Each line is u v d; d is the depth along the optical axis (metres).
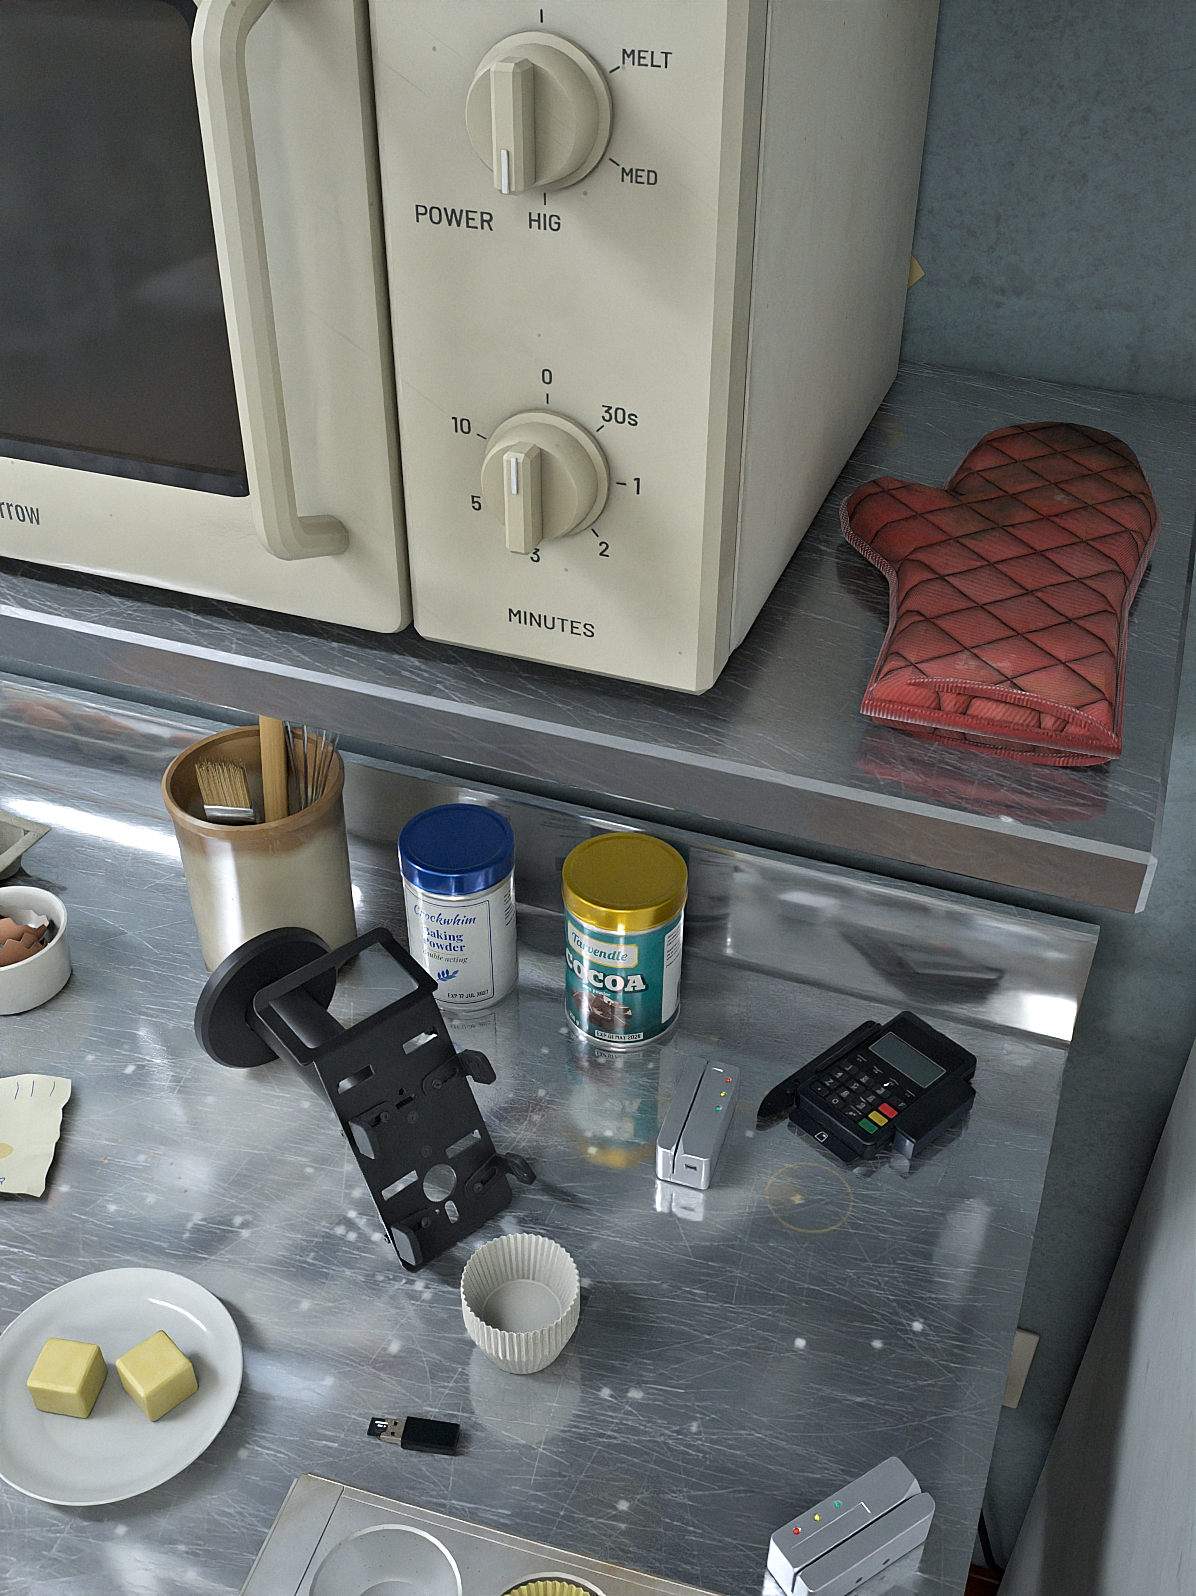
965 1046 1.075
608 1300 0.907
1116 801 0.541
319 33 0.470
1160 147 0.774
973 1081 1.048
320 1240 0.941
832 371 0.646
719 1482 0.815
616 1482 0.815
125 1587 0.765
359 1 0.464
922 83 0.704
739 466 0.532
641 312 0.486
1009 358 0.865
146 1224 0.949
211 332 0.559
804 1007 1.106
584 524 0.533
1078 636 0.585
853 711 0.586
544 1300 0.877
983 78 0.786
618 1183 0.978
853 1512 0.770
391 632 0.601
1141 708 0.589
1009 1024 1.084
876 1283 0.917
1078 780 0.551
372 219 0.504
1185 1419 0.728
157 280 0.555
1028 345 0.857
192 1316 0.882
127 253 0.552
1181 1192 0.931
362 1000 1.110
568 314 0.495
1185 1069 1.054
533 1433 0.838
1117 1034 1.113
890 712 0.563
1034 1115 1.024
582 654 0.571
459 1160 0.941
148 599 0.654
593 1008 1.059
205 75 0.444
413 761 1.210
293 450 0.565
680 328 0.484
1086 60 0.763
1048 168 0.799
